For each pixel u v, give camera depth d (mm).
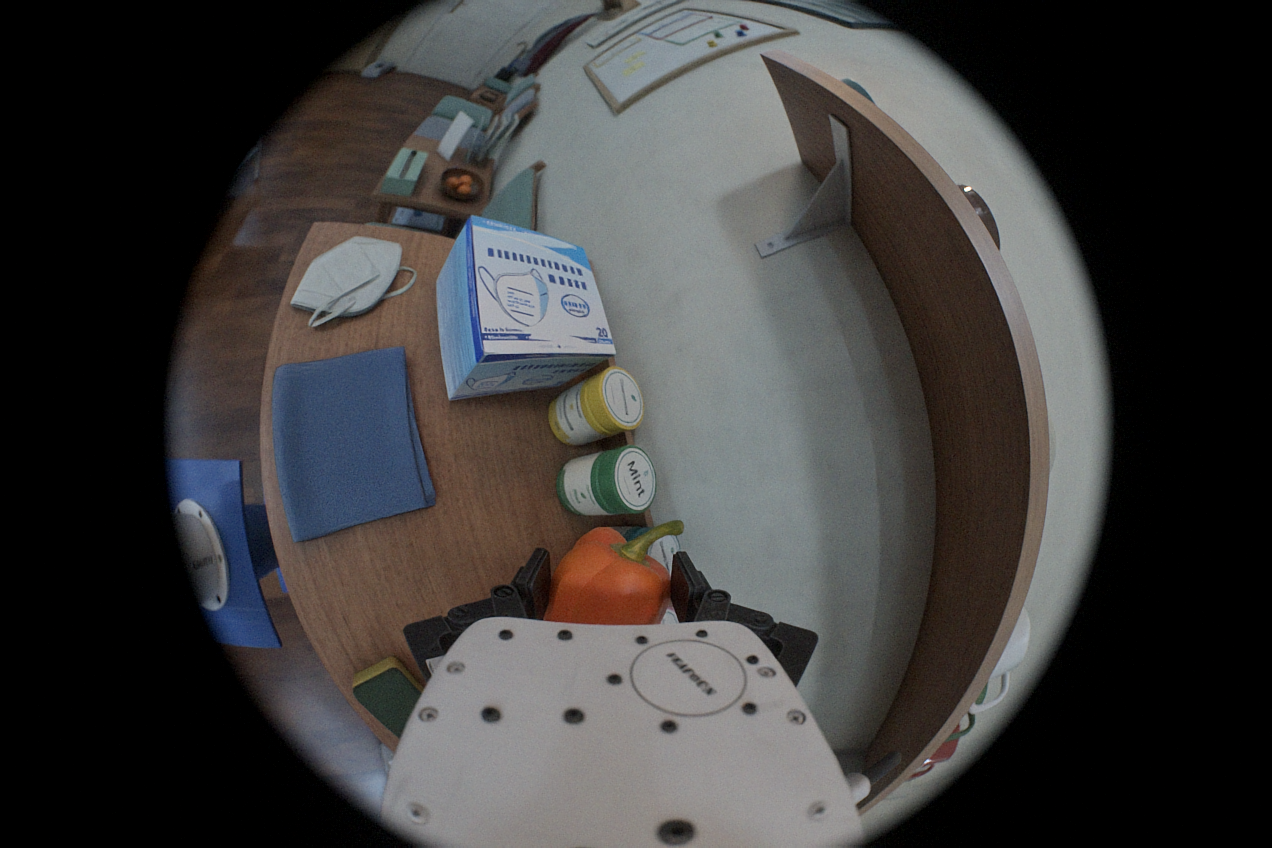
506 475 291
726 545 346
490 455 282
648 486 319
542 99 624
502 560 257
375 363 180
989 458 76
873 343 220
